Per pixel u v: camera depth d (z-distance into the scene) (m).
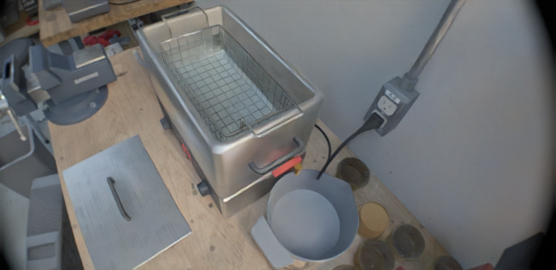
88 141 0.613
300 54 0.688
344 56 0.563
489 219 0.423
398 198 0.611
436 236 0.553
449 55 0.377
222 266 0.479
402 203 0.590
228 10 0.523
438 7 0.359
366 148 0.633
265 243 0.444
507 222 0.393
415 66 0.414
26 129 1.189
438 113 0.436
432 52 0.385
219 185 0.401
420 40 0.407
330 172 0.623
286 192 0.573
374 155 0.619
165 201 0.540
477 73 0.353
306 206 0.562
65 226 0.885
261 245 0.441
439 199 0.507
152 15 1.765
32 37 2.253
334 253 0.470
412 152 0.520
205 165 0.414
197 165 0.497
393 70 0.477
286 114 0.366
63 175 0.548
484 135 0.380
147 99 0.711
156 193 0.548
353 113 0.618
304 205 0.563
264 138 0.361
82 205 0.513
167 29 0.492
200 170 0.491
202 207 0.545
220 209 0.499
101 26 0.964
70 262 0.848
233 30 0.534
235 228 0.525
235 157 0.349
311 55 0.653
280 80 0.465
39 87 0.573
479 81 0.355
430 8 0.370
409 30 0.415
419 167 0.520
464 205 0.461
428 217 0.552
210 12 0.523
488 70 0.337
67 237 0.878
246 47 0.519
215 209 0.545
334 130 0.708
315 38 0.614
